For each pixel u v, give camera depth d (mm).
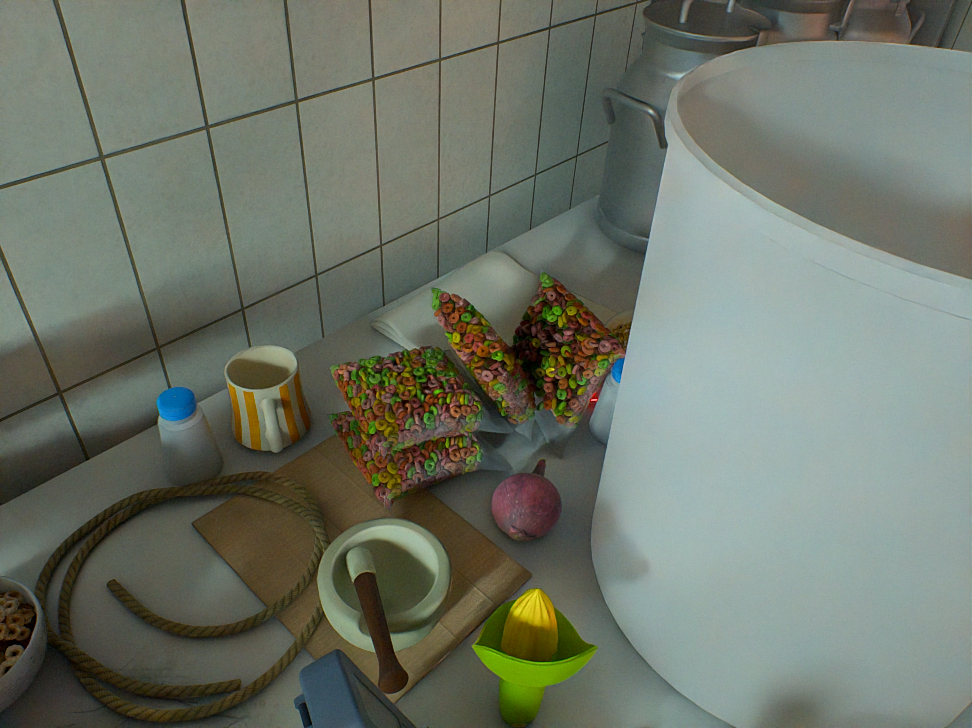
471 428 832
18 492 884
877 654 538
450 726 651
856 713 592
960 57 643
